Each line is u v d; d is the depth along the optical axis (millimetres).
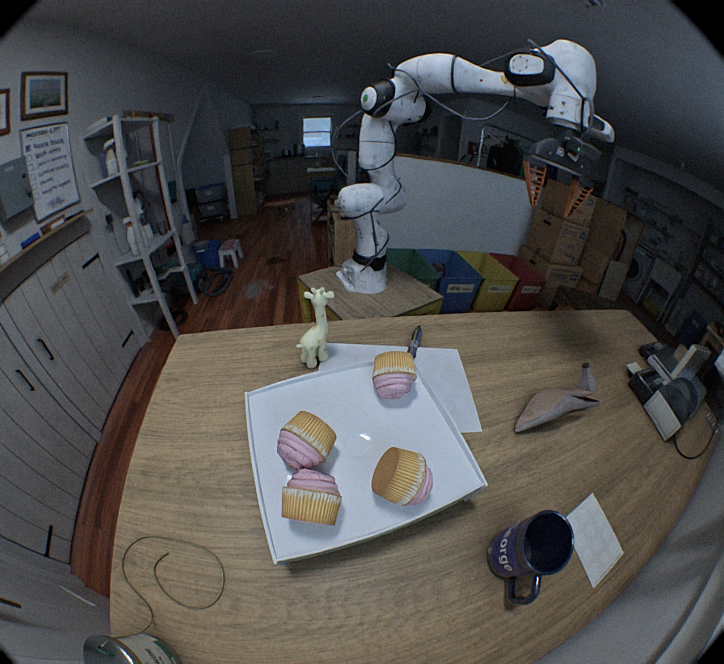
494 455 373
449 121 5362
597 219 1767
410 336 592
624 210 1404
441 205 1885
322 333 487
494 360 540
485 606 198
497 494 322
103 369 1128
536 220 1904
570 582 189
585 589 170
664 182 1704
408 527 296
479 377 502
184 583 204
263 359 524
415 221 1961
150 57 816
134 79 804
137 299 1415
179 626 152
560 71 165
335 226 1588
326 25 1088
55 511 504
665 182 1683
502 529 280
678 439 311
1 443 322
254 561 249
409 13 842
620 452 336
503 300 1942
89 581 423
